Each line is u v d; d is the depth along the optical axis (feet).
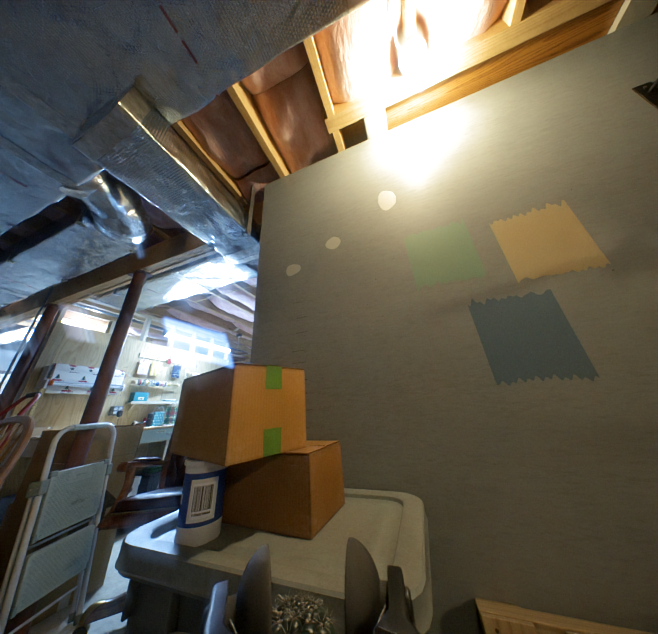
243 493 1.738
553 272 2.305
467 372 2.257
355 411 2.509
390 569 0.321
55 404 7.423
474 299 2.487
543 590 1.599
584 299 2.129
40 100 2.869
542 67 3.338
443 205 3.081
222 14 2.348
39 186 3.922
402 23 3.104
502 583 1.678
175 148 3.194
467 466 1.994
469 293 2.530
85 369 7.931
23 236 5.919
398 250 3.078
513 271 2.447
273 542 1.437
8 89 2.758
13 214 4.435
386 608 0.293
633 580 1.483
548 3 2.925
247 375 1.679
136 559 1.364
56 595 4.217
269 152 4.336
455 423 2.139
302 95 3.766
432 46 3.304
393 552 1.270
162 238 6.260
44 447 5.241
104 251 5.542
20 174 3.722
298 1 2.299
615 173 2.437
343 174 4.101
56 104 2.923
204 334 13.589
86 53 2.545
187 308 10.986
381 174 3.743
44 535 3.665
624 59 2.899
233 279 7.474
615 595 1.487
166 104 2.992
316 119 4.002
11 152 3.403
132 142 2.906
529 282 2.352
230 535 1.549
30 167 3.619
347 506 1.895
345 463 2.354
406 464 2.160
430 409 2.255
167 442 10.094
